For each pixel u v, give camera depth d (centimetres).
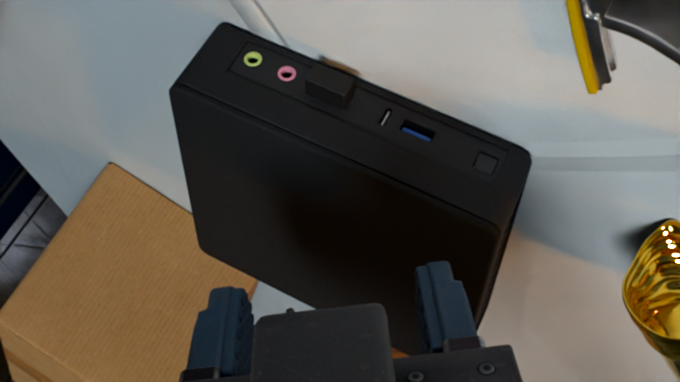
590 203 32.6
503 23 28.4
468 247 31.3
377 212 32.6
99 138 48.0
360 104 33.0
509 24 28.3
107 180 48.5
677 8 23.8
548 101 29.9
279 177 34.1
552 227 34.7
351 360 19.2
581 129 30.1
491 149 32.0
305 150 31.9
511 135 32.0
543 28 27.8
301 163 32.7
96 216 47.5
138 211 48.2
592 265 35.1
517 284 38.6
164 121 43.3
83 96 45.5
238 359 25.6
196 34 36.9
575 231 34.2
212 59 34.0
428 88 32.4
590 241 34.1
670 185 29.9
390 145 31.9
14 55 45.9
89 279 45.8
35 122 50.5
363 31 31.9
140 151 46.8
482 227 30.1
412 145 32.0
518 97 30.5
